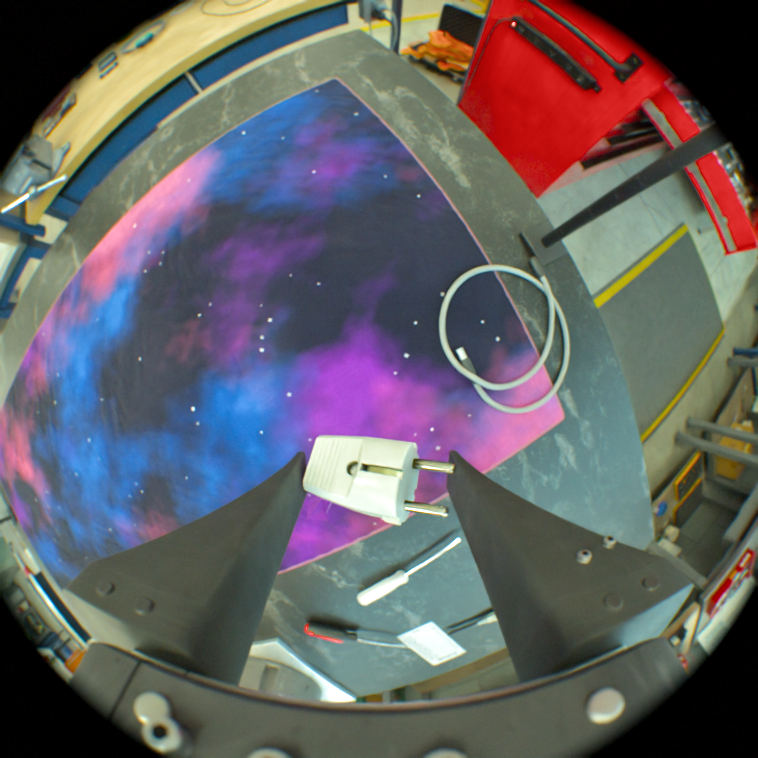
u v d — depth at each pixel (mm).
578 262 1229
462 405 400
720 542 811
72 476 419
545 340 393
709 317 1226
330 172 371
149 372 398
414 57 1072
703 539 941
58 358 396
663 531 1122
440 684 1230
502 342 393
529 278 378
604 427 404
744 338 1239
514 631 53
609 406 401
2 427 414
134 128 436
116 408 404
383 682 459
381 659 449
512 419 402
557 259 382
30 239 421
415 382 398
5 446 419
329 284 387
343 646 445
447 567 425
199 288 386
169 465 411
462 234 380
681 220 1175
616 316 1241
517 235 379
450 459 135
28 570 550
